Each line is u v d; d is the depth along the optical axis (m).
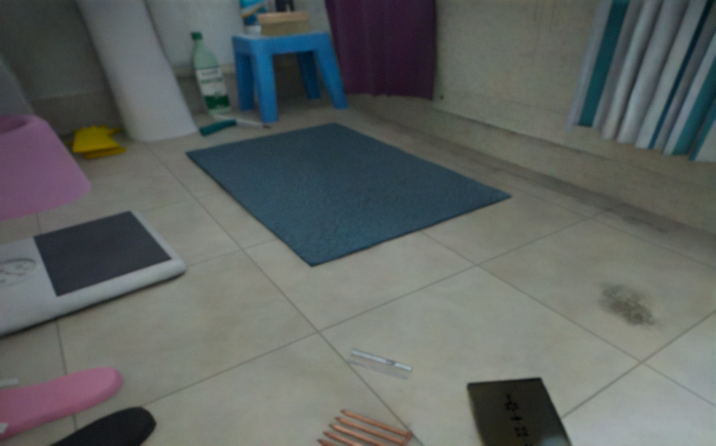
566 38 0.736
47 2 1.094
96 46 1.063
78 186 0.895
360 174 0.937
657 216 0.764
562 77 0.772
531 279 0.622
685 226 0.733
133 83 1.108
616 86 0.605
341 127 1.220
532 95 0.837
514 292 0.599
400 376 0.476
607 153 0.770
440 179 0.906
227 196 0.882
